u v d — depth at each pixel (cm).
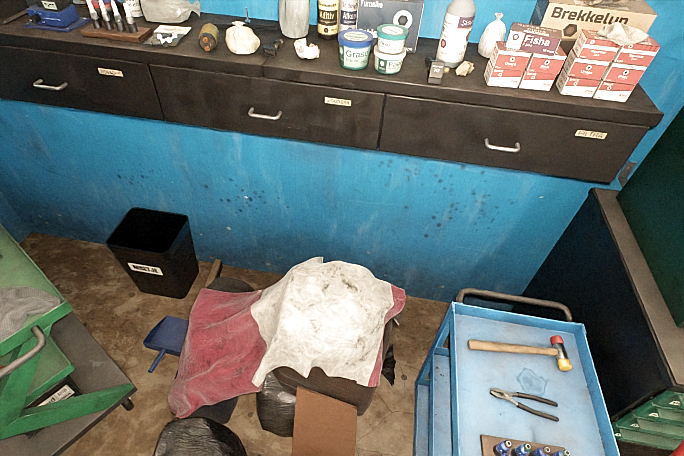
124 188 193.0
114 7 106.1
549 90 100.1
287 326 121.4
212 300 156.5
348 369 130.1
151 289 204.3
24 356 105.0
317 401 136.2
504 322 127.2
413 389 180.5
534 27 93.7
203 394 144.5
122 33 109.2
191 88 110.4
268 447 161.6
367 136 111.6
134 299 206.3
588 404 110.5
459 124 104.2
